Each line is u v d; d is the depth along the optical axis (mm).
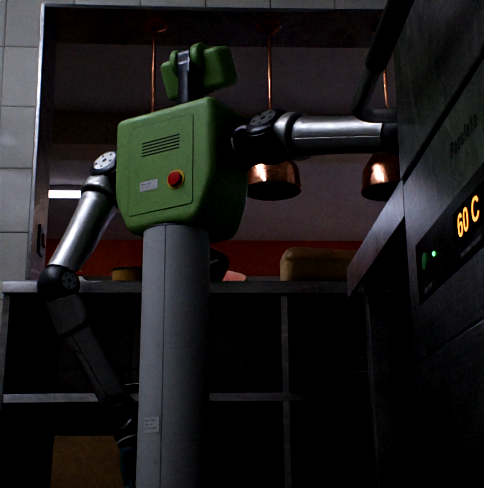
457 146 1097
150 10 2838
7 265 2594
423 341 1259
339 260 2425
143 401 1923
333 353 2356
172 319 1943
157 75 5694
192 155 2021
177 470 1854
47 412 2439
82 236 2129
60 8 2830
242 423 2489
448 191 1135
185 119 2058
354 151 1878
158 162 2070
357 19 2896
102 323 2555
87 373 2086
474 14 1024
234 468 2454
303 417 2500
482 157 1000
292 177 2706
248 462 2460
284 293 2305
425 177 1252
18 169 2679
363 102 1380
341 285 2312
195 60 2206
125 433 2076
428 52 1228
